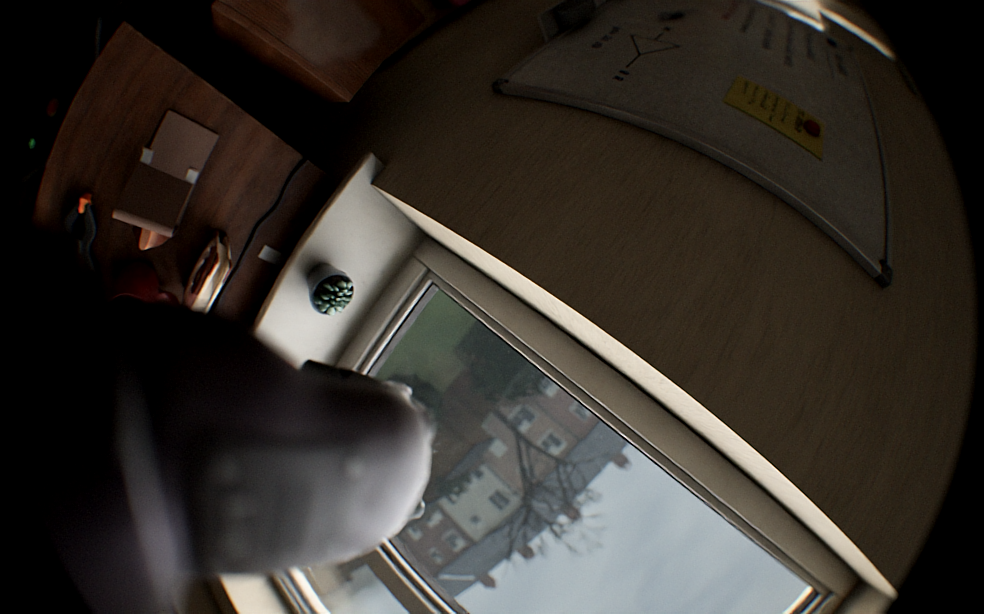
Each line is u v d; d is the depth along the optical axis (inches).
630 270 9.23
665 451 12.68
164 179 6.70
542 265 10.55
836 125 5.24
